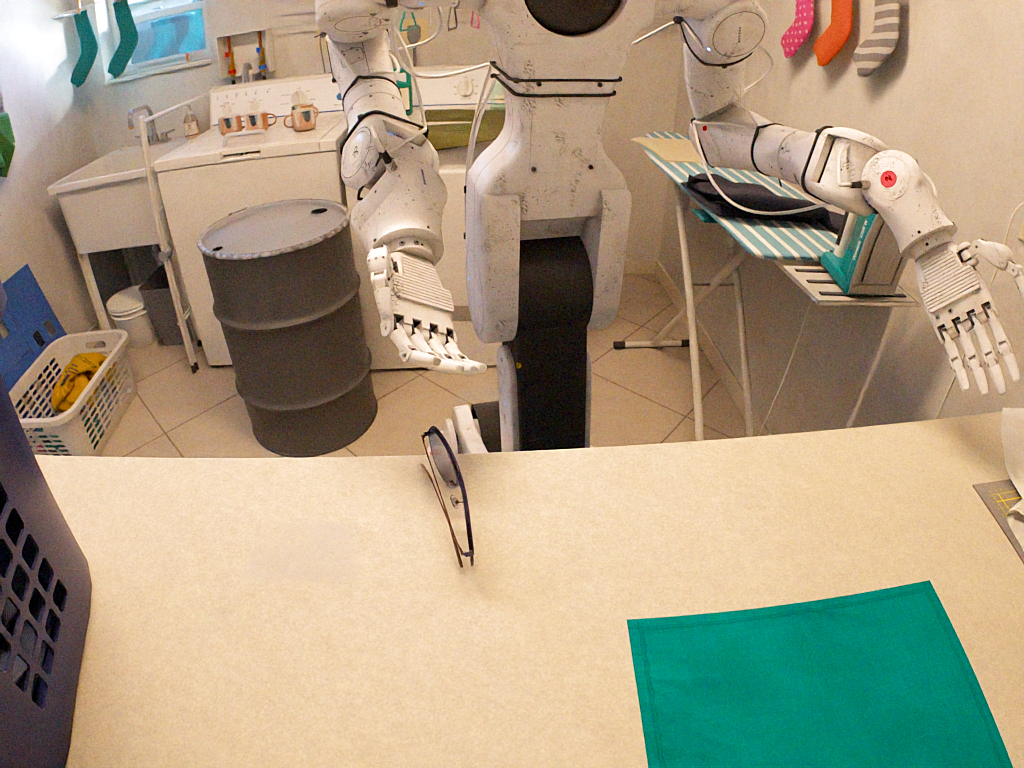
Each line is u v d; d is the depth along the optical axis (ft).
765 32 2.024
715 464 1.791
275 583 1.394
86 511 1.532
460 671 1.218
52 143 6.404
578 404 2.903
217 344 7.104
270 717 1.082
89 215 6.369
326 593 1.381
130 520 1.524
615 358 7.638
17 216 5.842
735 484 1.715
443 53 7.484
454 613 1.351
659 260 9.630
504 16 1.759
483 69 7.047
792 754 1.001
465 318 6.932
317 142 5.730
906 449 1.821
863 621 1.268
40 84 5.859
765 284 5.967
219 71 7.219
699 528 1.574
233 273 4.724
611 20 1.870
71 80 6.188
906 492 1.646
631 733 1.085
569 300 2.592
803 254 3.548
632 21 1.862
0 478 0.907
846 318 4.496
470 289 2.825
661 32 7.452
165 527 1.517
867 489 1.669
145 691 1.082
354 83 2.253
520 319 2.583
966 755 0.899
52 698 0.908
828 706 1.086
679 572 1.450
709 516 1.610
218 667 1.170
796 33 4.334
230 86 6.855
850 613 1.294
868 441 1.864
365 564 1.466
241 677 1.157
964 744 0.924
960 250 1.675
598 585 1.423
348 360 5.759
